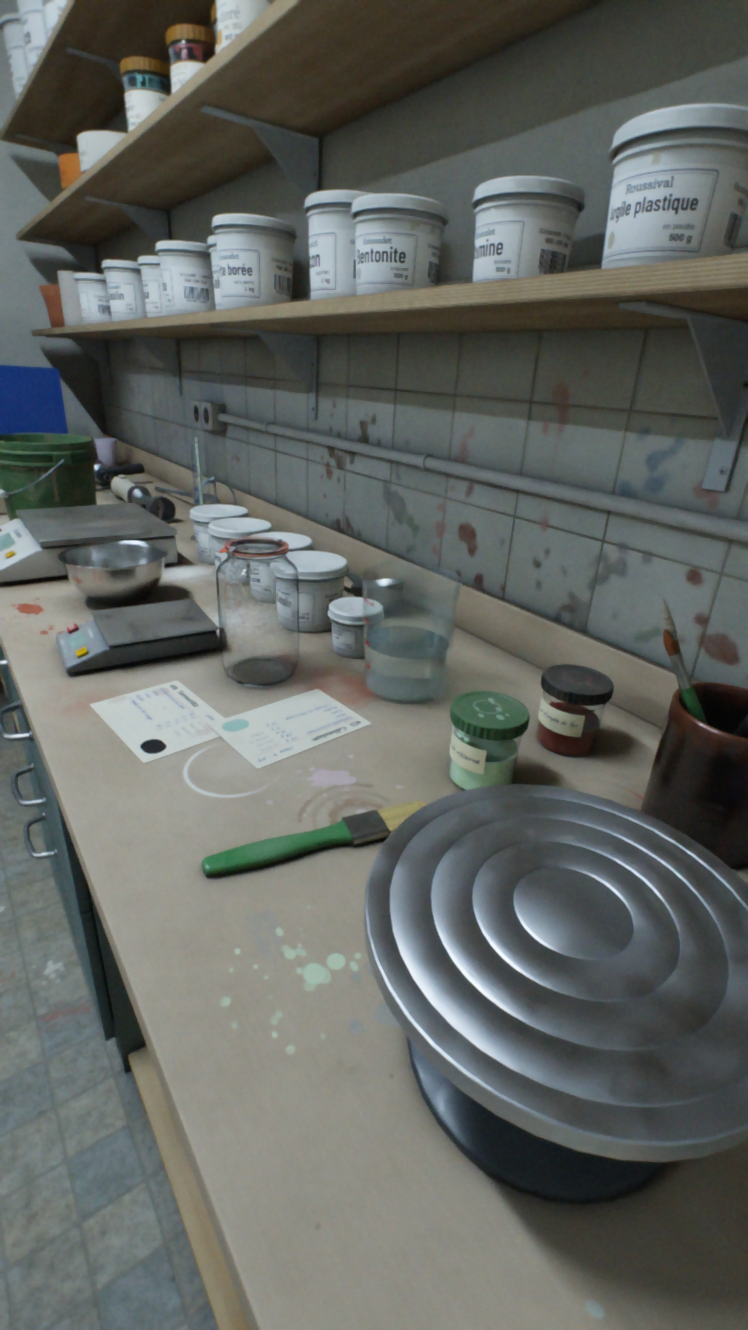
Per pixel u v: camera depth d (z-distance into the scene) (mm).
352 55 772
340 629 845
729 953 305
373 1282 269
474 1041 257
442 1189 301
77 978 1331
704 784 497
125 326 1377
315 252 830
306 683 782
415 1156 313
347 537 1205
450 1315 261
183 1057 351
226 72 838
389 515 1109
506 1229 288
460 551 976
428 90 848
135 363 2112
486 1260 278
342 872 489
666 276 415
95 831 515
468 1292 268
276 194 1205
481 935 306
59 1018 1249
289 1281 268
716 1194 306
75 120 1847
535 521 842
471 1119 320
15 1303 871
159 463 2059
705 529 635
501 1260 278
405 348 985
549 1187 297
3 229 2193
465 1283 270
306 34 731
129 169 1291
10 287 2263
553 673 666
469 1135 315
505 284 522
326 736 669
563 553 815
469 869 347
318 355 1191
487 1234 286
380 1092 340
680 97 598
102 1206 976
